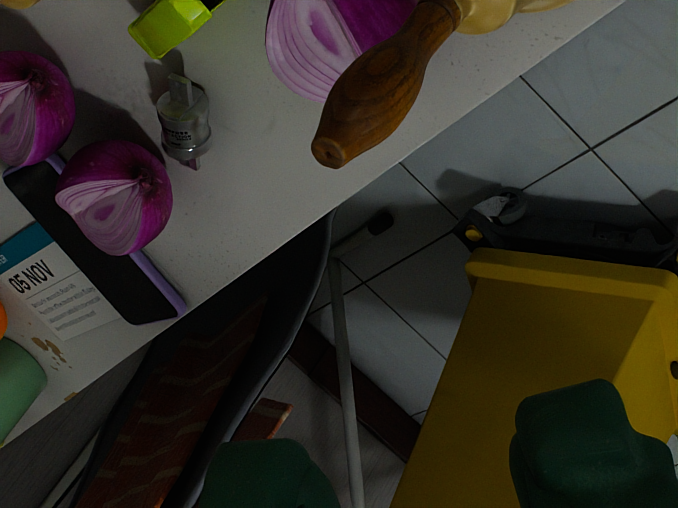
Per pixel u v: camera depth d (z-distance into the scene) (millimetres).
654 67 1357
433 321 1959
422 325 1984
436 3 392
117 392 1926
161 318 795
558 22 465
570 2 455
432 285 1889
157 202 650
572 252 1537
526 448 152
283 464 163
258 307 1112
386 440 2165
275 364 940
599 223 1568
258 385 936
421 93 535
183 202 702
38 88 622
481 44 495
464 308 1889
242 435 1081
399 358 2093
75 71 662
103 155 640
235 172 653
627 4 1313
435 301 1916
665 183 1478
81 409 1881
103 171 635
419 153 1680
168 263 763
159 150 676
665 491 144
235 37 572
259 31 560
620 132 1457
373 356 2133
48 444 1830
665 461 151
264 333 1101
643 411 1459
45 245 831
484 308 1521
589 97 1443
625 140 1462
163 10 501
